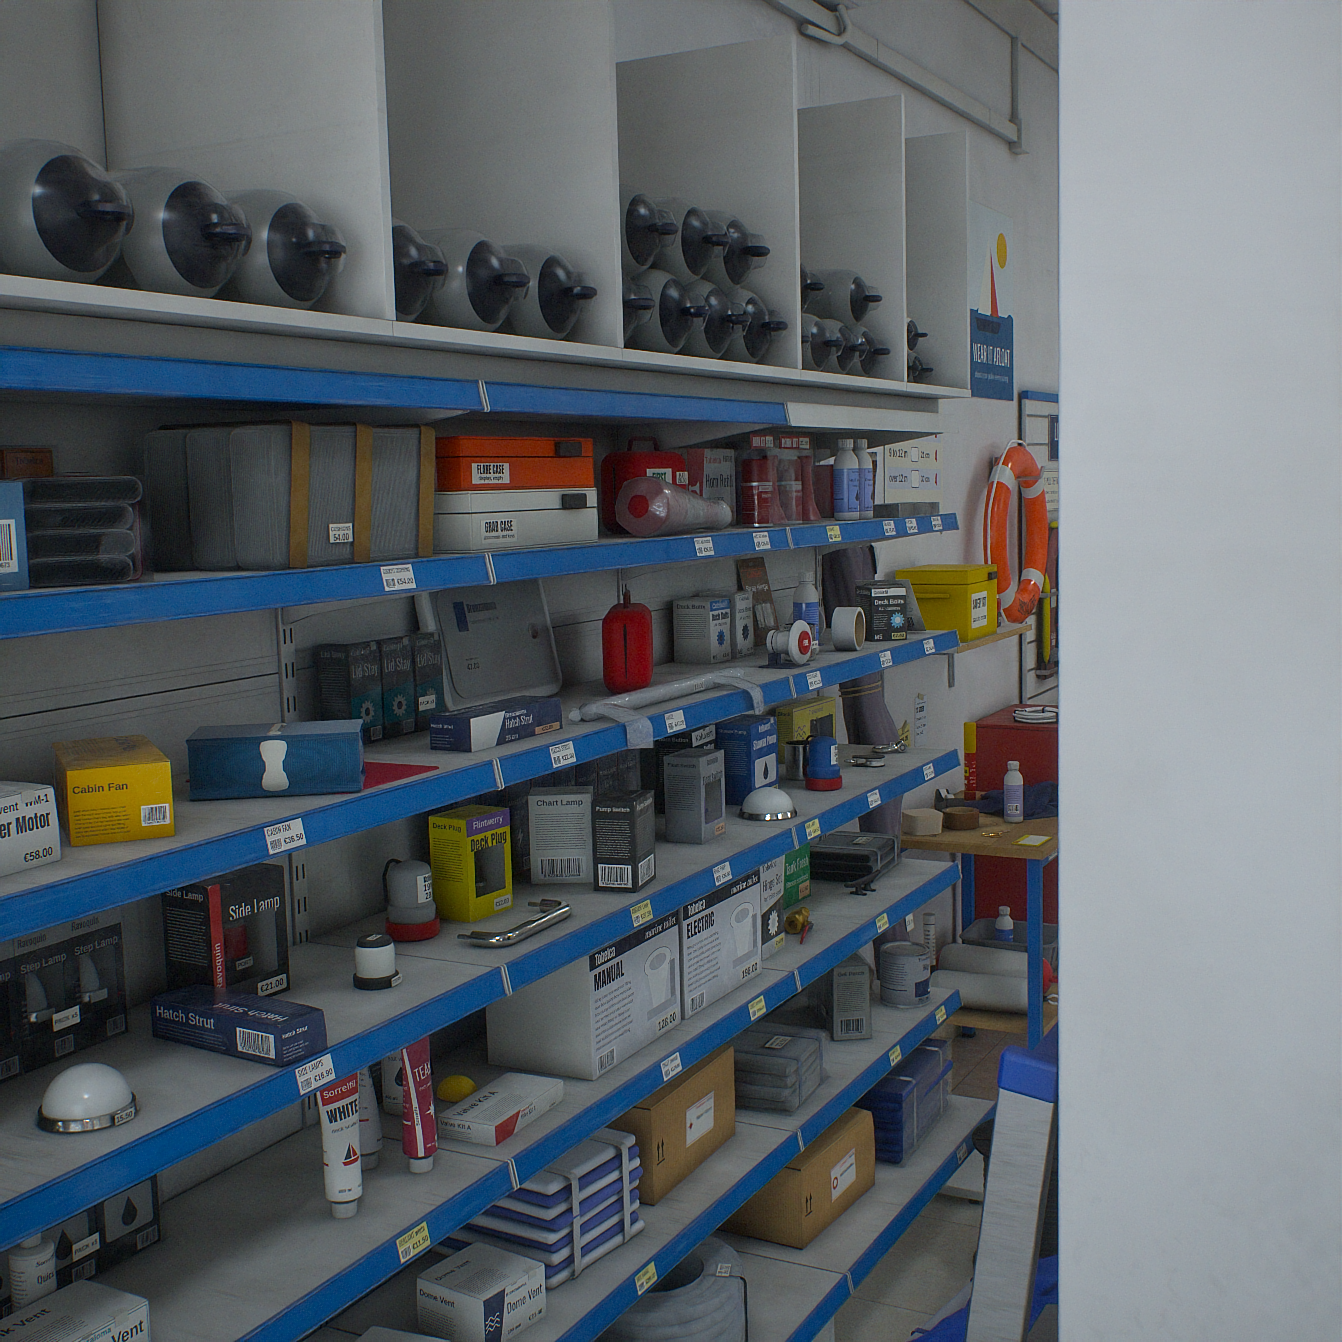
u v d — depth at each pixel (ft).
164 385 5.588
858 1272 10.692
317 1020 6.433
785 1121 10.784
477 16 8.187
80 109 6.904
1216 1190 4.280
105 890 5.433
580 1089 8.543
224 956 6.957
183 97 6.798
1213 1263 4.305
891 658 11.817
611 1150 9.015
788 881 12.055
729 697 9.533
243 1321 6.236
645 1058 8.978
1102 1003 4.366
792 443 11.152
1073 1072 4.425
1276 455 4.013
